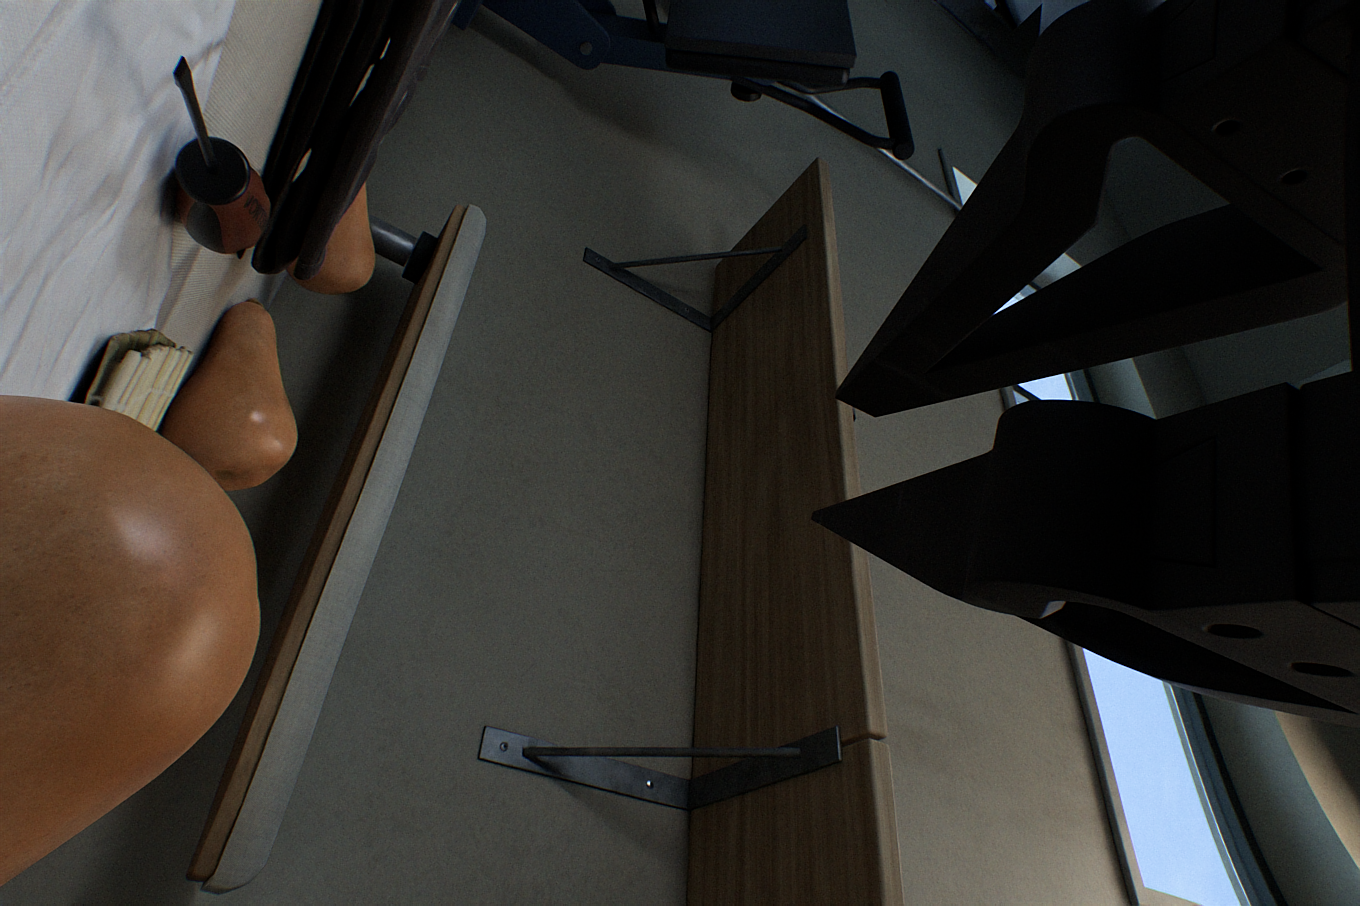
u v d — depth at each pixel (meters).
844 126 1.257
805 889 0.610
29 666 0.100
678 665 0.848
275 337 0.484
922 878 0.895
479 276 0.967
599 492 0.905
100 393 0.232
